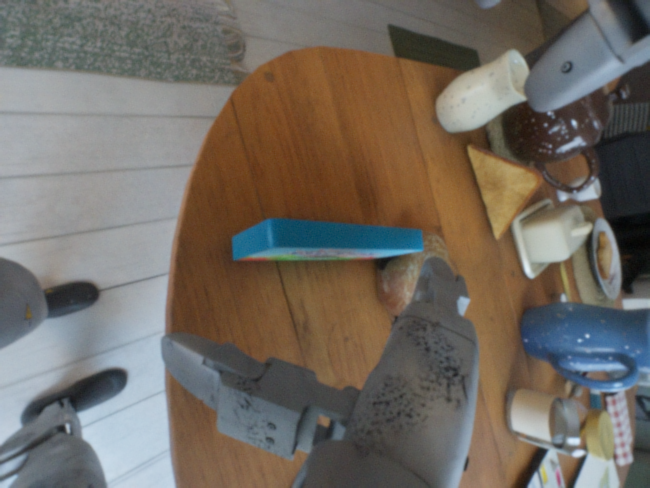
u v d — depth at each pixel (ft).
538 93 0.420
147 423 2.720
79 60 2.734
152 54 3.089
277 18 4.046
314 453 0.299
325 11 4.557
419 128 1.377
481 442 1.361
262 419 0.395
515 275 1.725
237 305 0.826
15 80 2.493
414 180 1.313
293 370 0.440
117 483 2.556
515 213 1.447
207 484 0.735
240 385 0.399
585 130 1.498
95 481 1.070
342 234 0.729
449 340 0.406
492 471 1.382
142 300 2.809
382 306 1.123
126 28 2.981
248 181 0.886
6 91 2.454
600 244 2.508
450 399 0.341
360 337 1.049
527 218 1.820
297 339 0.920
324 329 0.971
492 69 1.247
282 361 0.464
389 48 5.320
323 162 1.048
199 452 0.734
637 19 0.345
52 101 2.611
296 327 0.917
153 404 2.762
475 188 1.591
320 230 0.695
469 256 1.483
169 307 0.738
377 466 0.272
